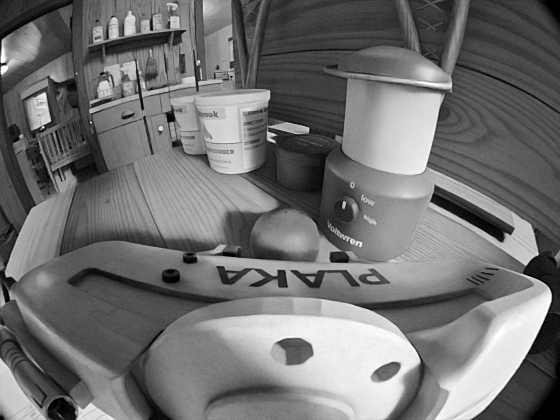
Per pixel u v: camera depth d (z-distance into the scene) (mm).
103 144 1090
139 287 56
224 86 3563
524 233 197
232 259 85
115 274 57
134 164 398
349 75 105
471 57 117
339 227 181
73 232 210
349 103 149
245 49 327
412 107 111
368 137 140
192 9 1316
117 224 227
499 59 87
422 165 138
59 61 2298
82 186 330
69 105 1927
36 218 236
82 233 210
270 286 63
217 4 2290
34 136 2476
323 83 303
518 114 96
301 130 538
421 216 154
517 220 231
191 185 304
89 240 200
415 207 140
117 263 65
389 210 144
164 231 217
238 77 468
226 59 4017
